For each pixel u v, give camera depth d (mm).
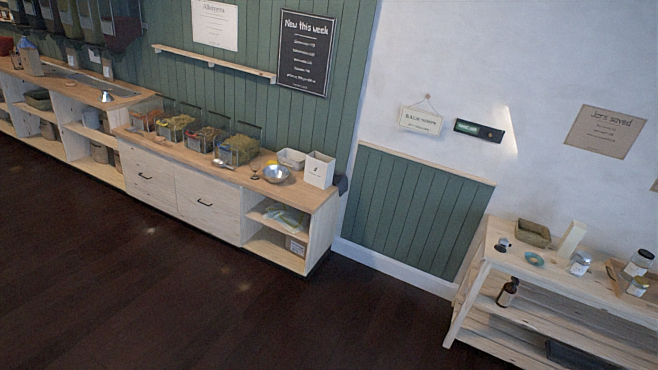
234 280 2469
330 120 2384
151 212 2992
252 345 2054
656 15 1490
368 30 2028
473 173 2143
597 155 1813
